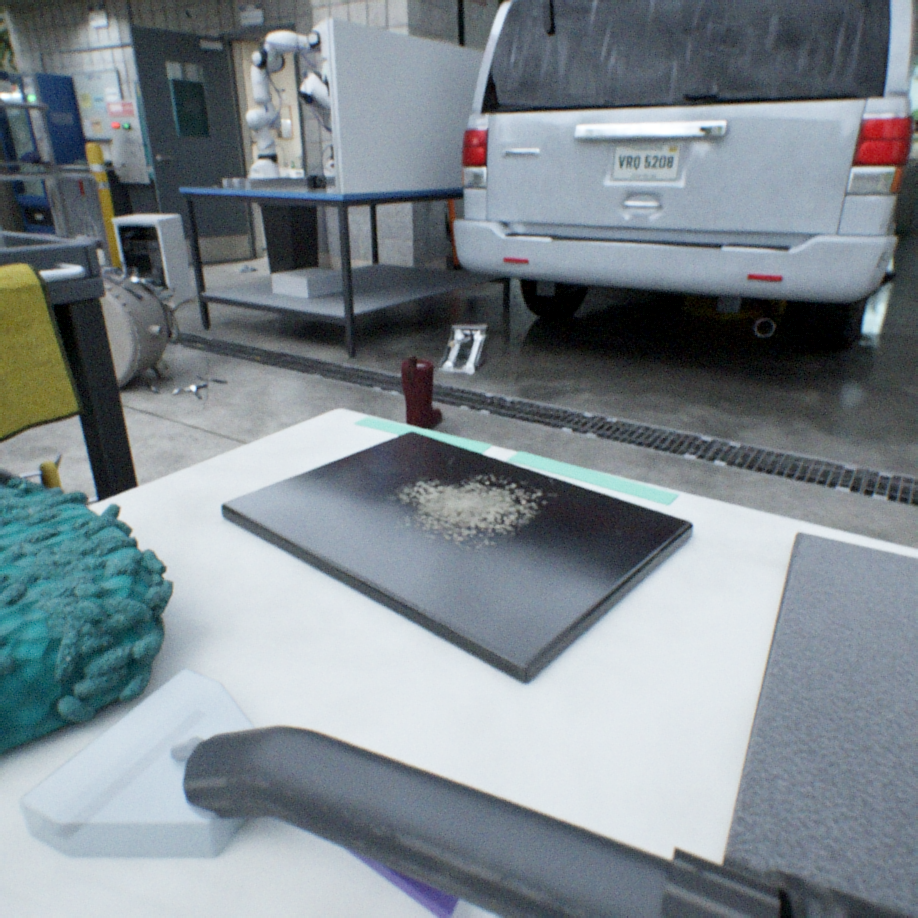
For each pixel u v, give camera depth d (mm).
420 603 429
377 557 479
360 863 287
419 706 368
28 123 8213
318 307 3986
